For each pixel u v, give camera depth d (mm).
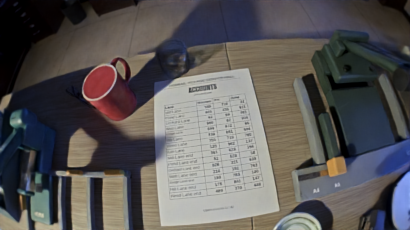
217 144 365
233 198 324
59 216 308
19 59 1627
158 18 1643
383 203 280
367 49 268
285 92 400
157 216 323
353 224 277
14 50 1514
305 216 284
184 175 347
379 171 283
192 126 383
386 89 364
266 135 367
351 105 343
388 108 361
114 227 316
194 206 324
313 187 292
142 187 346
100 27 1705
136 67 458
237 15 1573
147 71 450
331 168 285
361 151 305
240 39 1454
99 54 1540
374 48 271
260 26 1502
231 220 312
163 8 1702
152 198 336
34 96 467
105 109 349
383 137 308
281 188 326
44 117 430
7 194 301
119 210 329
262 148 355
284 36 1443
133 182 350
